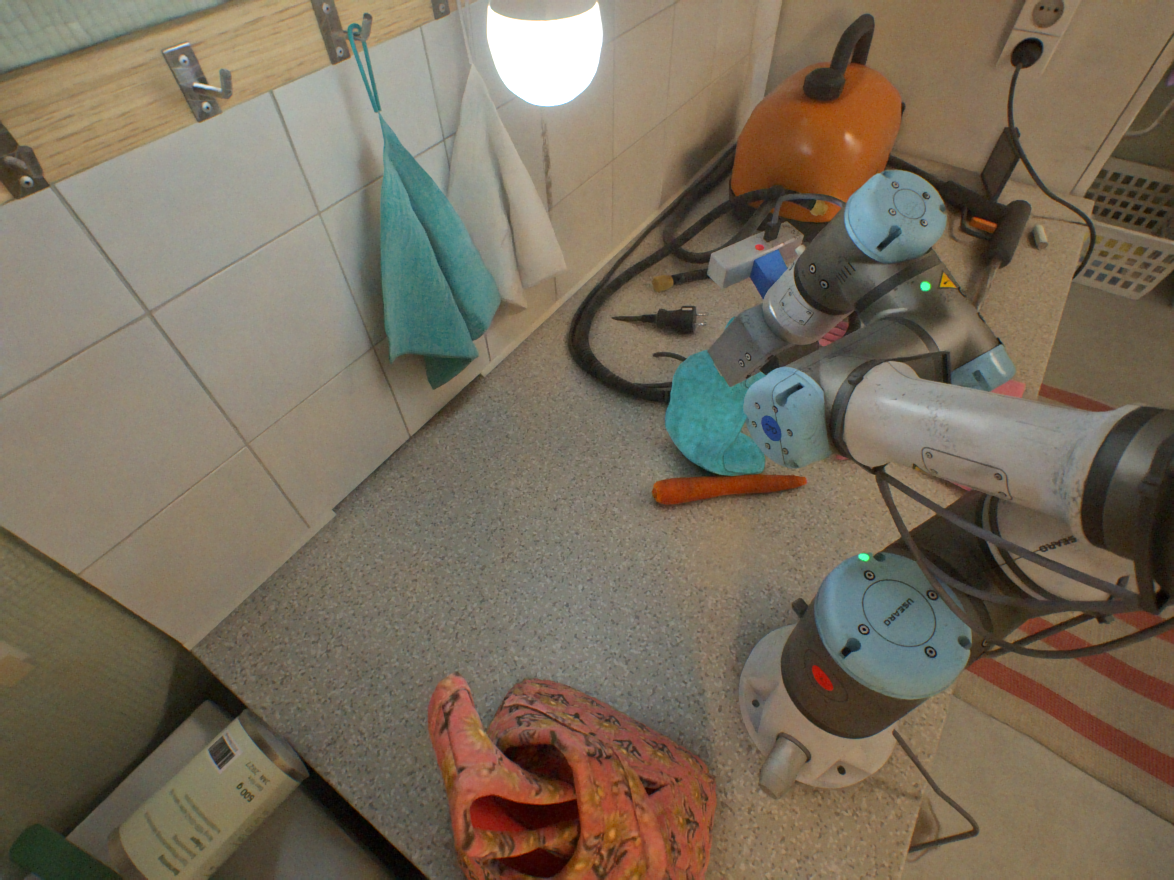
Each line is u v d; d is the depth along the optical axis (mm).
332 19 436
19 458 397
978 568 407
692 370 690
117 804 544
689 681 553
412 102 532
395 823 488
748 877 463
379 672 563
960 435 294
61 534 439
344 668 565
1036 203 1041
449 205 537
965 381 398
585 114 751
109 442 440
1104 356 2067
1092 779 1282
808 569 621
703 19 896
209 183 421
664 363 812
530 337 849
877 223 396
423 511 672
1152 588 233
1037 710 1359
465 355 626
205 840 432
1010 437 275
